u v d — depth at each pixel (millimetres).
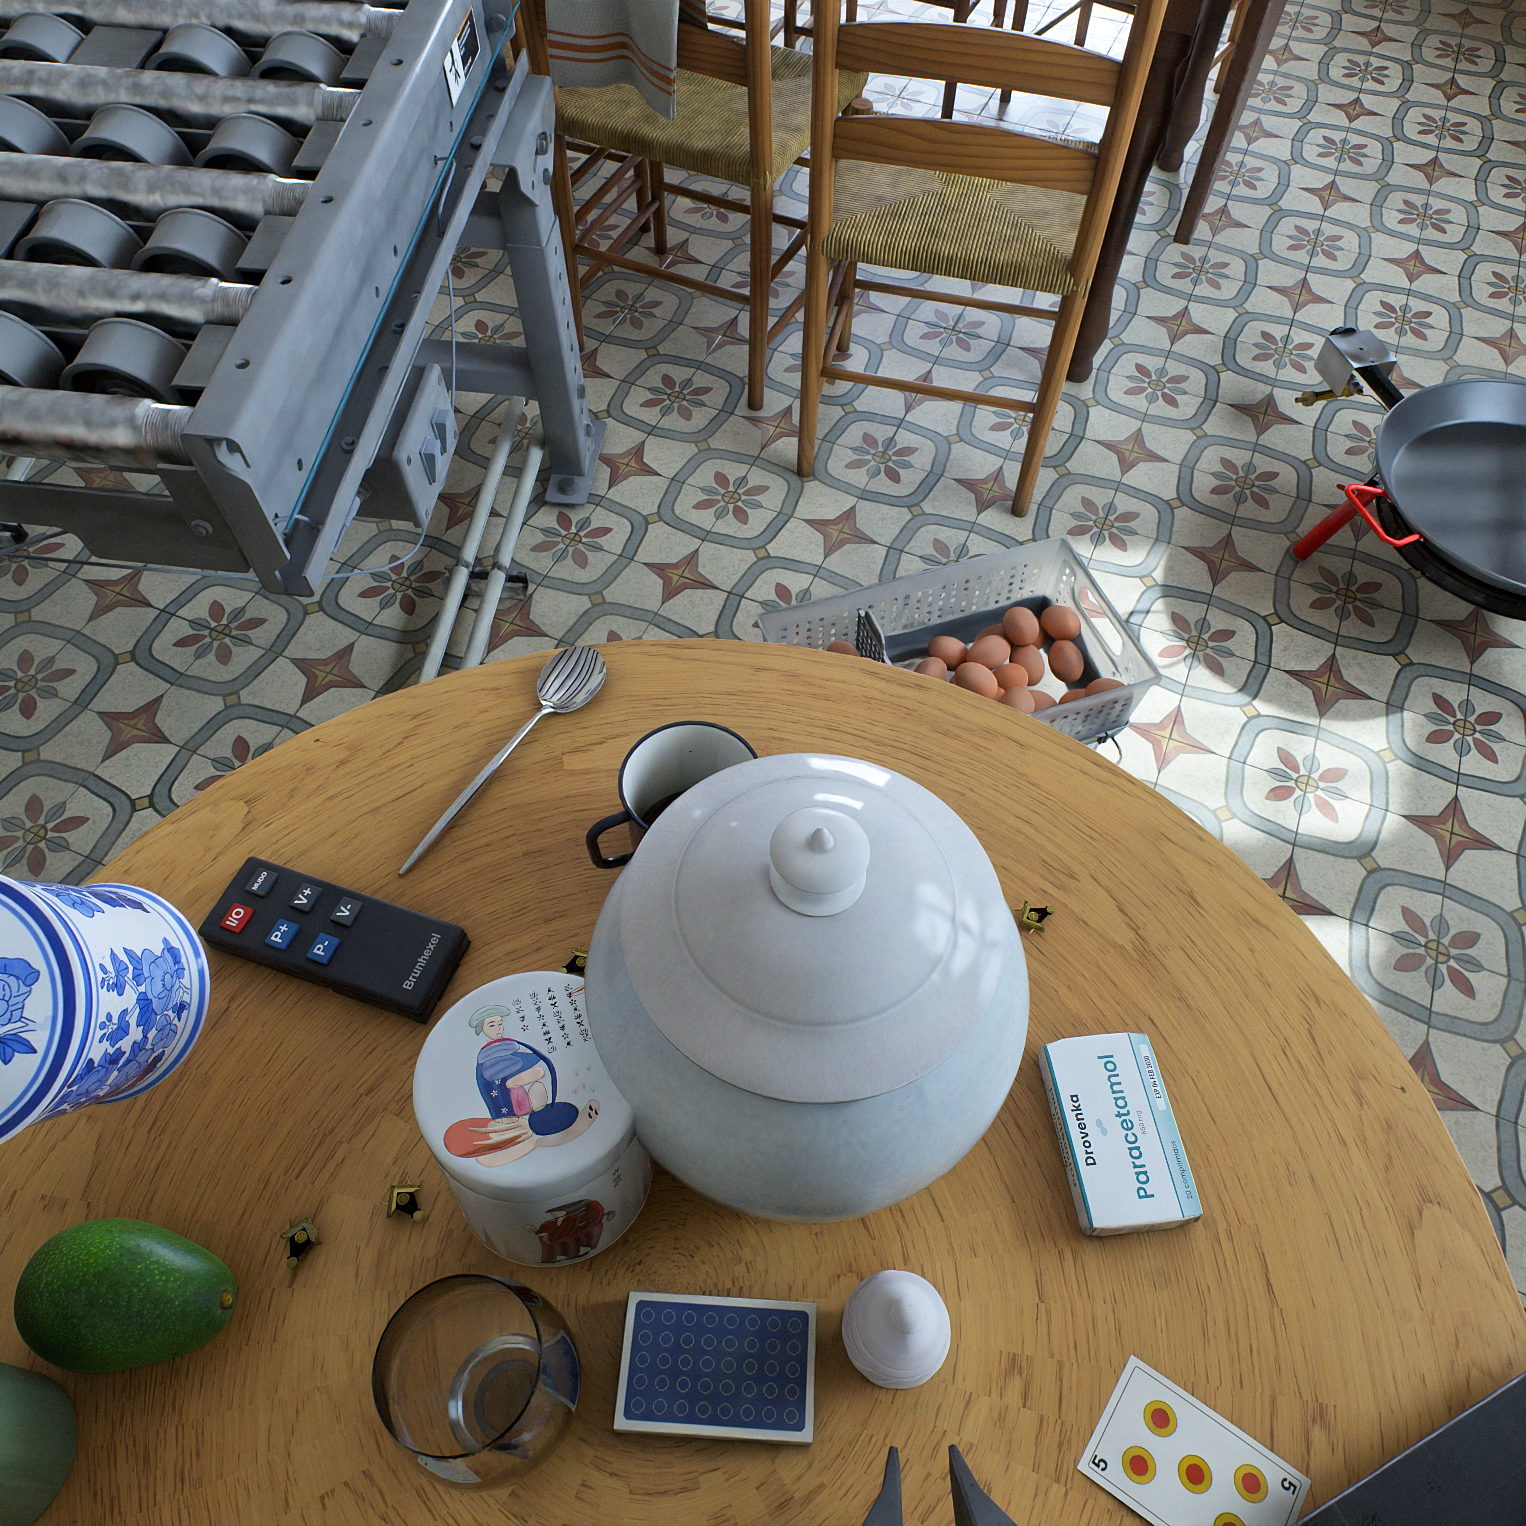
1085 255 1598
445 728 810
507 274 2356
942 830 535
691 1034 484
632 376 2181
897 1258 620
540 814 772
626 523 1966
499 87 1522
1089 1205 616
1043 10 3028
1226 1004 703
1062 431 2112
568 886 742
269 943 692
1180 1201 618
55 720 1722
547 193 1609
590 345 2231
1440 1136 660
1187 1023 696
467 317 2275
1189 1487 562
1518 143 2689
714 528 1962
